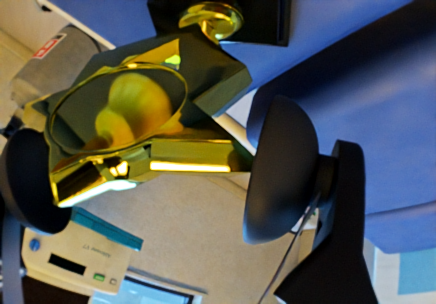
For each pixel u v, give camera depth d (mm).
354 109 219
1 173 51
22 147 69
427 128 197
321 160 53
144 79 86
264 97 325
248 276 1856
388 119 210
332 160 52
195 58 96
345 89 216
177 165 64
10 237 52
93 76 89
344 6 138
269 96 316
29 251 469
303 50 186
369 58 196
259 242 52
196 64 92
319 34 167
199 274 1587
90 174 59
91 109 74
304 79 269
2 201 60
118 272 698
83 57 629
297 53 190
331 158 53
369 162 278
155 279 1349
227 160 63
